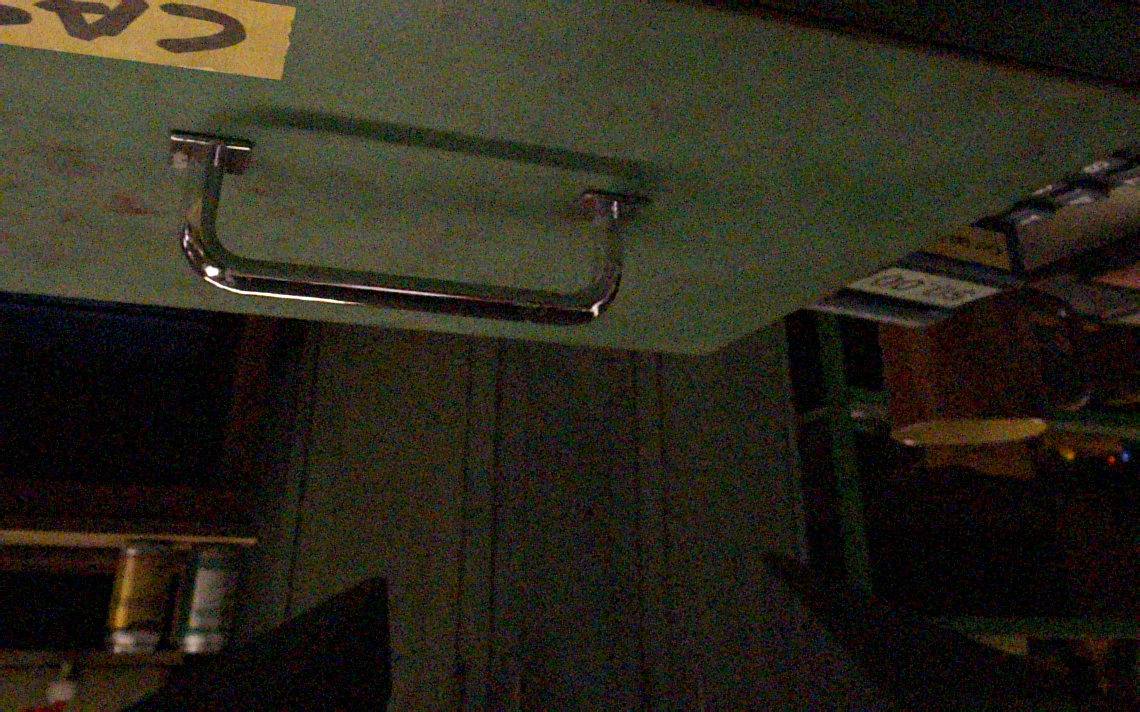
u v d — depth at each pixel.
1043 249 0.599
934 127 0.242
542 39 0.207
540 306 0.258
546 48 0.210
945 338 0.551
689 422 1.910
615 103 0.230
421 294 0.249
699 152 0.253
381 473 1.666
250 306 0.361
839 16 0.207
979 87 0.225
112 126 0.239
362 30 0.203
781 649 0.094
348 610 0.091
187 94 0.226
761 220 0.292
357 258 0.319
